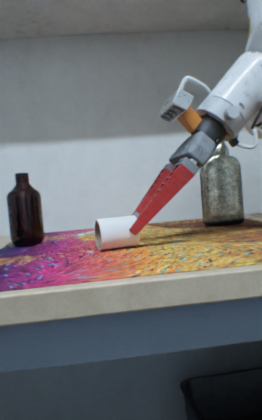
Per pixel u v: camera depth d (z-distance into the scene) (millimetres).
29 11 866
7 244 790
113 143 1047
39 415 1051
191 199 1075
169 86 1058
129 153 1053
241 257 437
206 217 798
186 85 1063
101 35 1034
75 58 1029
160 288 370
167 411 1089
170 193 557
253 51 600
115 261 478
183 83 614
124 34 1040
